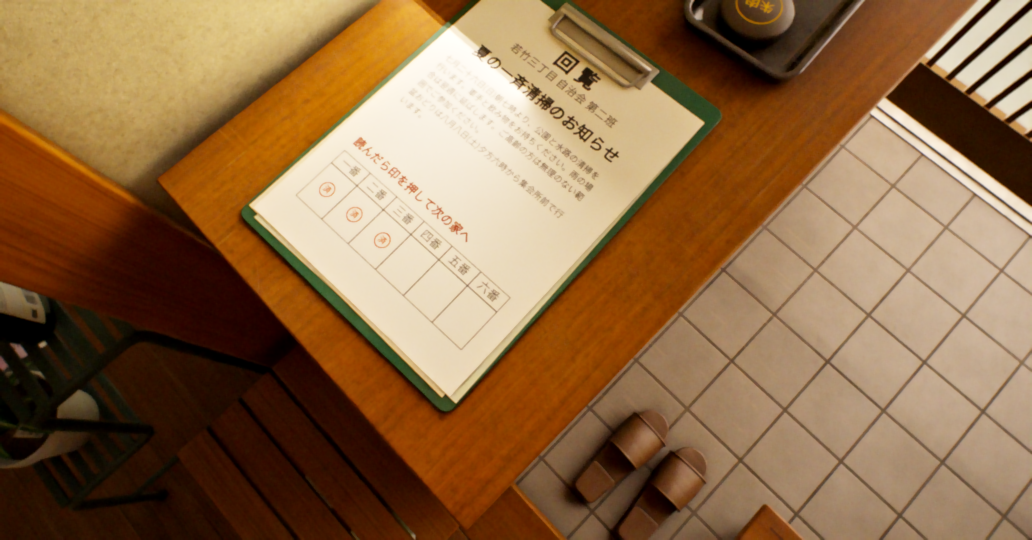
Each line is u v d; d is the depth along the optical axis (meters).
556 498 1.477
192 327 0.771
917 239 1.642
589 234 0.519
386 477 0.914
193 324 0.768
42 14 0.404
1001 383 1.531
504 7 0.586
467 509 0.463
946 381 1.535
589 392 0.486
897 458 1.486
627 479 1.486
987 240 1.637
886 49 0.569
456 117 0.553
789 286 1.613
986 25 1.424
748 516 1.456
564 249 0.515
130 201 0.550
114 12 0.438
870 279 1.614
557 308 0.506
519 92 0.559
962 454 1.485
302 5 0.557
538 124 0.549
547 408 0.483
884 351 1.560
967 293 1.598
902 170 1.700
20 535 1.297
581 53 0.566
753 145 0.544
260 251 0.526
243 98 0.585
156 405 1.369
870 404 1.523
